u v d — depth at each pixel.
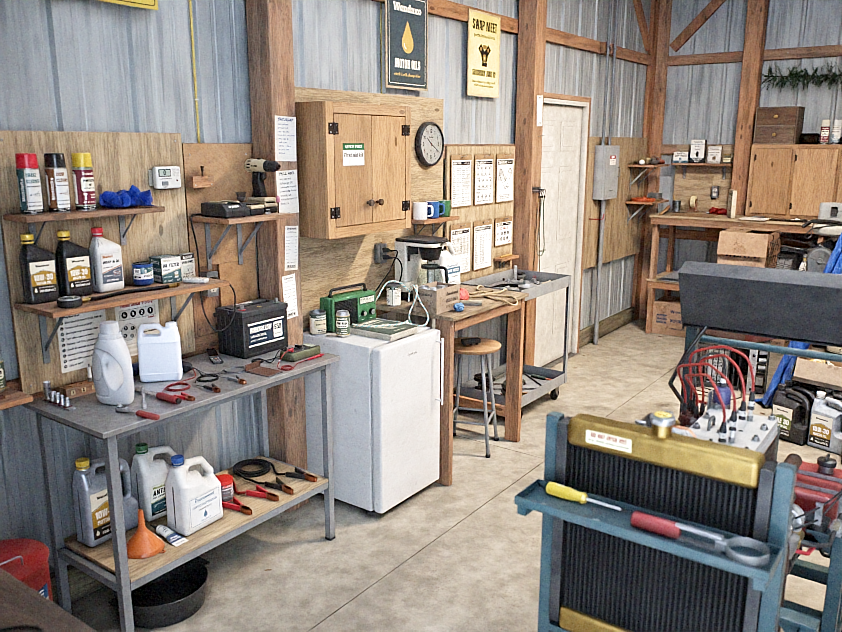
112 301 2.593
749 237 5.833
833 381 4.417
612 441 1.749
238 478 3.306
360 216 3.547
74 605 2.898
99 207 2.767
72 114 2.695
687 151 7.108
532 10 4.940
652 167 7.340
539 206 5.221
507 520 3.558
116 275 2.765
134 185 2.870
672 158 7.253
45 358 2.672
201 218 3.039
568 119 5.787
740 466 1.586
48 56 2.619
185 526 2.803
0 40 2.469
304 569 3.146
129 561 2.648
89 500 2.696
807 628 1.868
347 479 3.621
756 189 6.538
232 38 3.217
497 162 4.986
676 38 6.999
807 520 2.335
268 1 3.120
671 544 1.565
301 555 3.253
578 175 6.064
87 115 2.741
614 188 6.419
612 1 6.278
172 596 2.950
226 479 3.075
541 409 5.048
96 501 2.718
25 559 2.447
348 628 2.763
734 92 6.827
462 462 4.206
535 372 5.374
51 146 2.595
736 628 1.669
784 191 6.412
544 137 5.495
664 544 1.574
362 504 3.591
